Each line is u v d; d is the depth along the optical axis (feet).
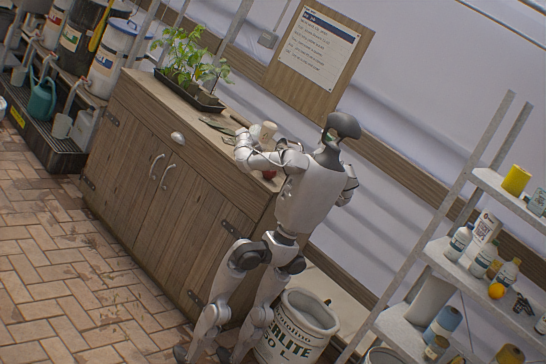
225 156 8.113
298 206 6.724
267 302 7.862
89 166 10.142
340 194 7.373
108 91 11.102
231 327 9.272
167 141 8.848
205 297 8.429
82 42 11.348
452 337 7.914
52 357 6.697
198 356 7.701
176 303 9.049
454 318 7.154
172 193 8.798
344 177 6.816
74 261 8.798
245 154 6.763
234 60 10.621
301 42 9.655
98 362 7.070
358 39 8.995
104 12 11.160
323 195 6.781
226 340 8.891
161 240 8.978
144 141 9.181
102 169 9.894
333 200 6.924
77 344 7.171
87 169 10.183
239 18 10.601
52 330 7.149
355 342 7.412
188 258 8.621
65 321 7.455
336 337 9.546
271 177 7.853
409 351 7.015
